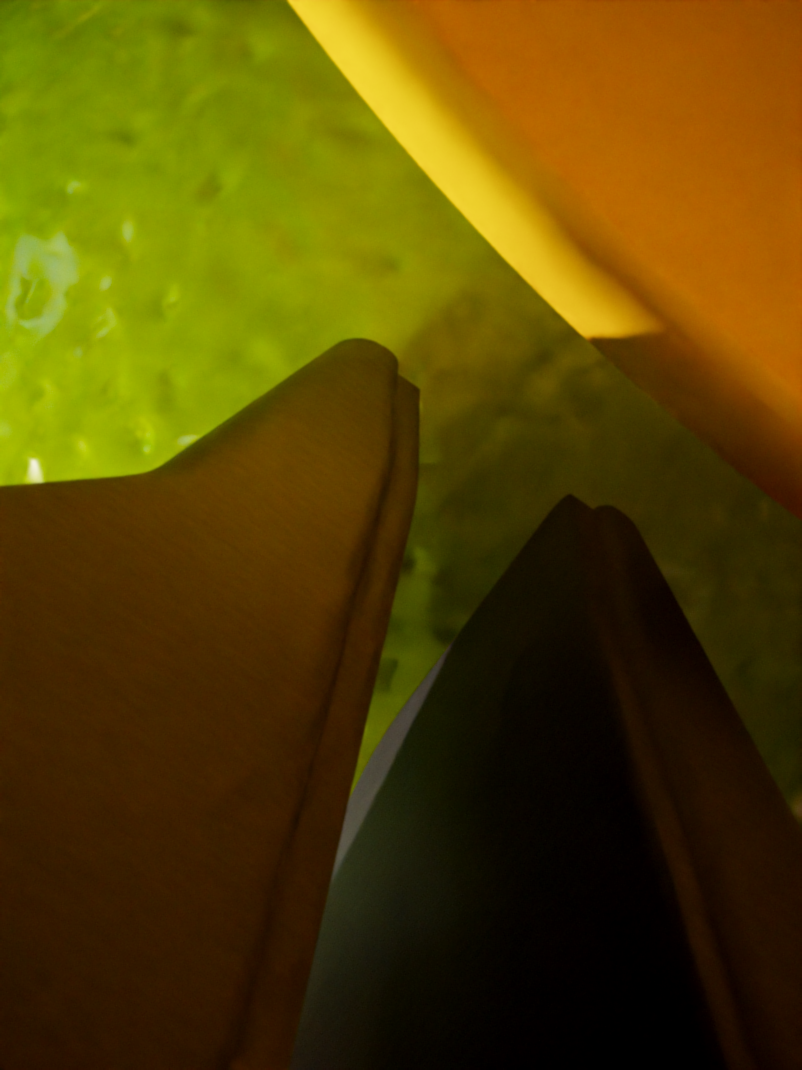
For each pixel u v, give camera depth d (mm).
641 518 98
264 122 100
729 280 87
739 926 61
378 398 83
